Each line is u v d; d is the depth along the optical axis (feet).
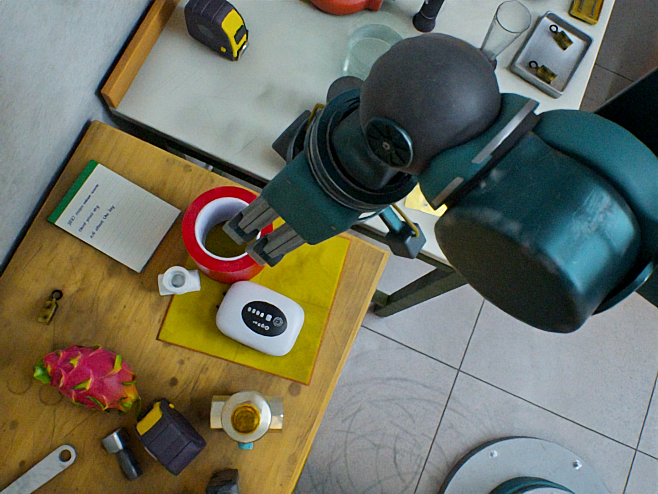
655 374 5.888
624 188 0.974
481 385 5.688
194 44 2.969
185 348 2.564
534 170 0.987
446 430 5.559
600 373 5.833
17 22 1.976
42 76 2.268
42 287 2.566
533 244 0.933
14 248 2.649
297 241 1.645
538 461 5.429
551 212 0.949
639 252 1.018
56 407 2.462
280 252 1.753
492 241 1.001
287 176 1.358
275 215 1.672
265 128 2.907
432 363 5.688
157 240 2.635
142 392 2.510
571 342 5.874
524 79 3.104
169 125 2.860
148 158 2.744
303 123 1.457
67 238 2.624
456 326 5.794
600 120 1.013
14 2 1.914
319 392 2.582
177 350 2.562
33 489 2.357
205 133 2.869
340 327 2.656
